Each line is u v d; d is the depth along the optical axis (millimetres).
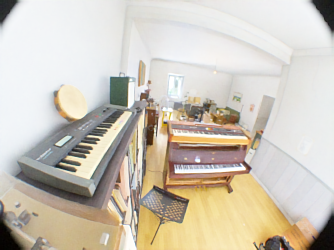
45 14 253
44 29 283
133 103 1289
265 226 1153
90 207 239
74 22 444
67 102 475
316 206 756
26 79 275
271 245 782
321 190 769
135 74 2565
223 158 1674
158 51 4166
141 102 1510
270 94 3942
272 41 1314
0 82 171
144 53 3483
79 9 434
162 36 2515
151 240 1098
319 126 990
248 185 2057
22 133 283
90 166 319
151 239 1111
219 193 1901
